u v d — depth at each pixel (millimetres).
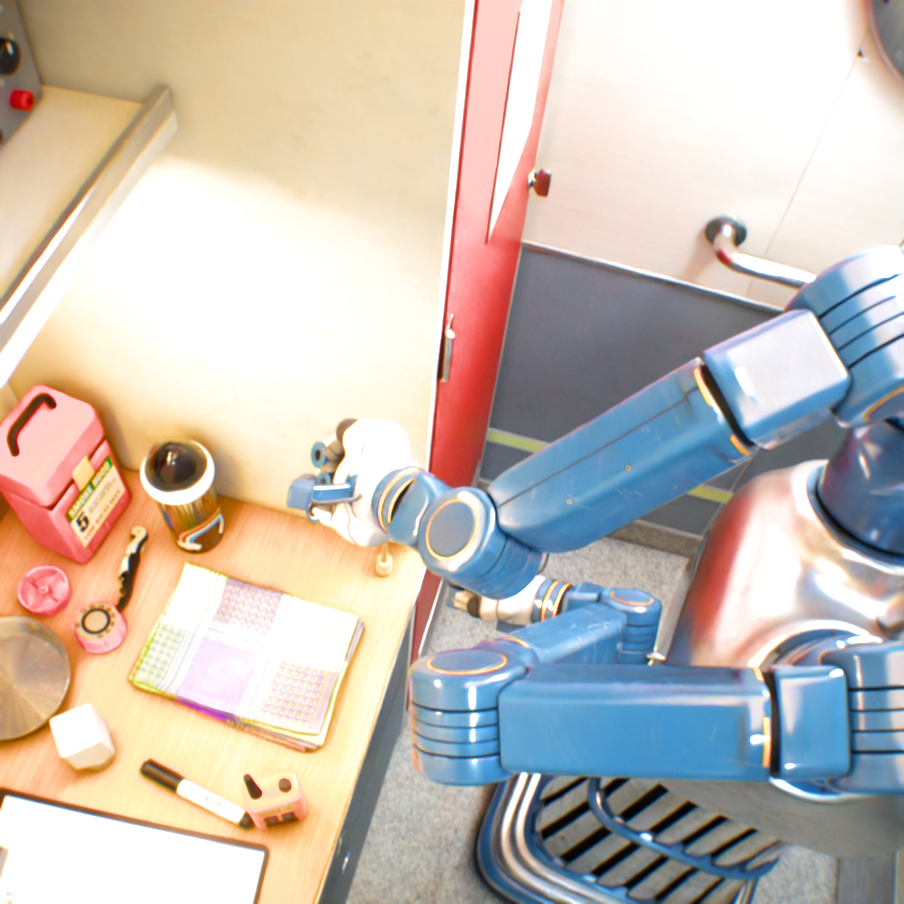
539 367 1776
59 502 1027
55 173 641
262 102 661
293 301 847
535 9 845
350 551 1190
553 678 728
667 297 1537
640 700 690
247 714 1052
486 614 1040
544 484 639
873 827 879
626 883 1599
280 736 1049
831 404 574
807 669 676
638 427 610
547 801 1674
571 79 1240
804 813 910
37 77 650
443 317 849
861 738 654
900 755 636
